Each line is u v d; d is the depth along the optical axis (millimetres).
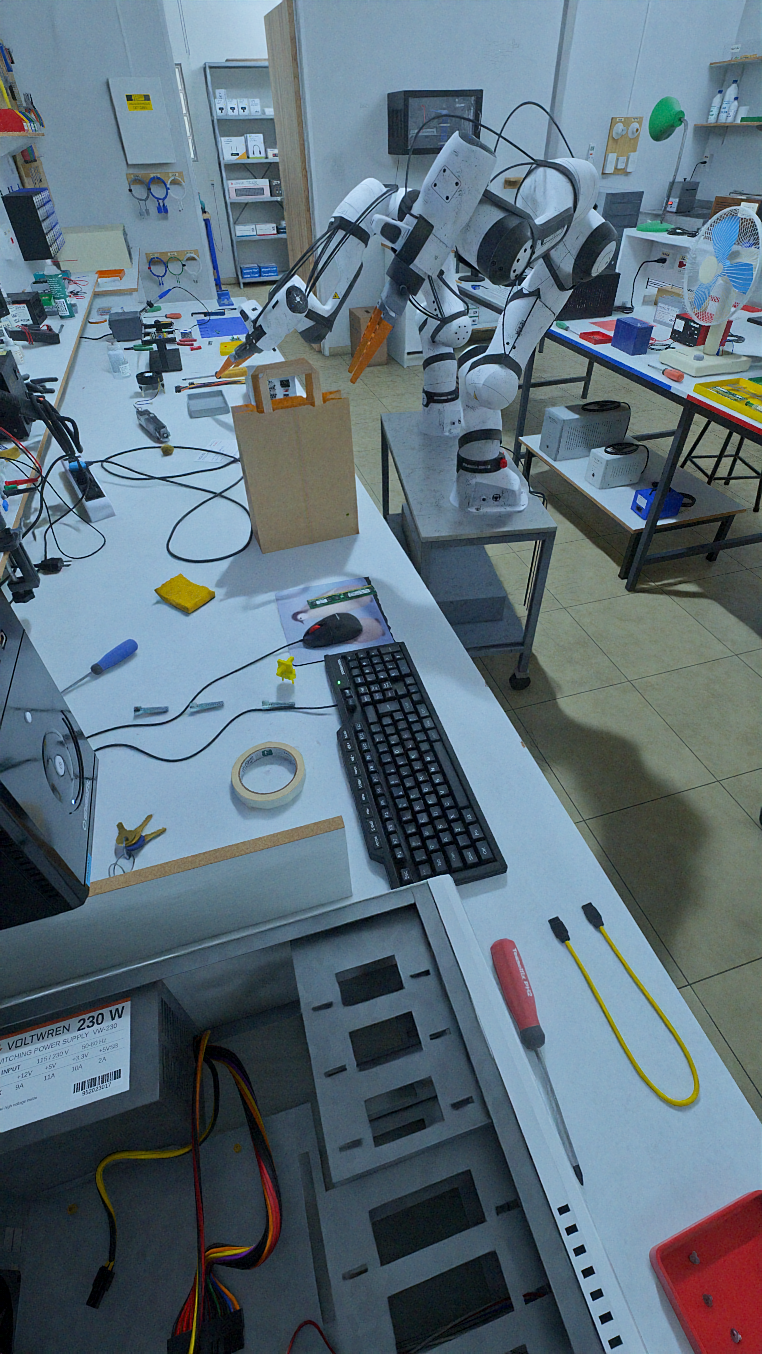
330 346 4999
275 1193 425
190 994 509
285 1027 574
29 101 3401
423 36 3910
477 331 5270
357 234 1546
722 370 1955
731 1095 529
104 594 1128
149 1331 418
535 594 1724
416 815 726
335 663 940
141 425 1784
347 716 855
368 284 4775
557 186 1027
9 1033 429
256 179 6736
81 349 2439
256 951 491
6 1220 434
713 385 1858
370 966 588
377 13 3778
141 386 1948
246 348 1639
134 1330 419
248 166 6879
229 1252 415
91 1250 449
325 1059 414
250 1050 560
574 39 4143
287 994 573
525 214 926
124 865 707
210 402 1916
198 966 450
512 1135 371
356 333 4722
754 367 2019
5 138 2646
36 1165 416
